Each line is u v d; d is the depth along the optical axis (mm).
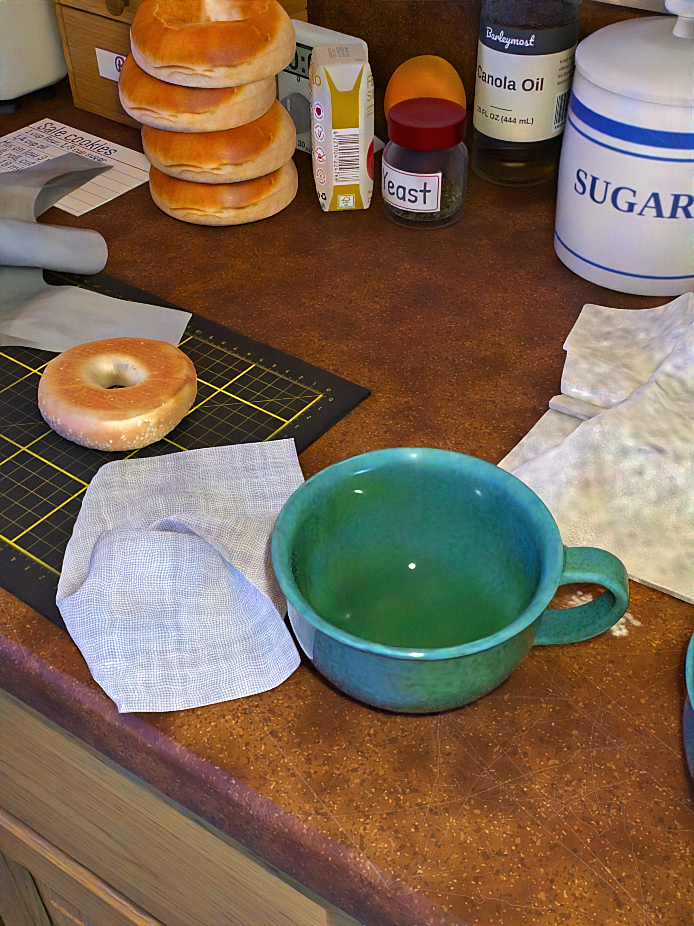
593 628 412
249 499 522
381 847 385
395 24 875
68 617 447
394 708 398
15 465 546
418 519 464
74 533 494
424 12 854
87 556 487
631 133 600
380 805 398
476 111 765
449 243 719
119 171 809
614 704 431
